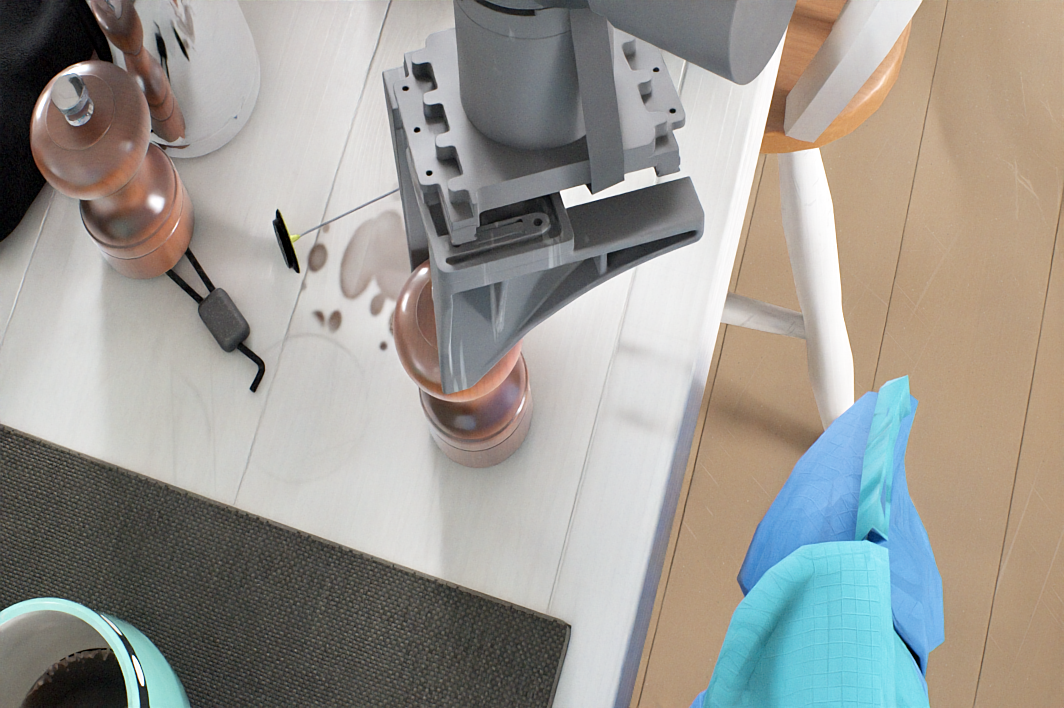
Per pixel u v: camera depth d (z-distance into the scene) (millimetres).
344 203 846
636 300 820
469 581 784
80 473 811
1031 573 1524
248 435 813
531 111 623
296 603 784
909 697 685
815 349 1424
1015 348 1590
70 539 801
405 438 807
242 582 789
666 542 855
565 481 795
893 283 1623
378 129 857
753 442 1580
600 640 771
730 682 667
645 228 645
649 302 819
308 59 872
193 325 832
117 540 799
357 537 794
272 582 788
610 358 812
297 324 828
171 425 817
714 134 843
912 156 1656
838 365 1436
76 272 845
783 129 1178
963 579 1527
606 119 622
